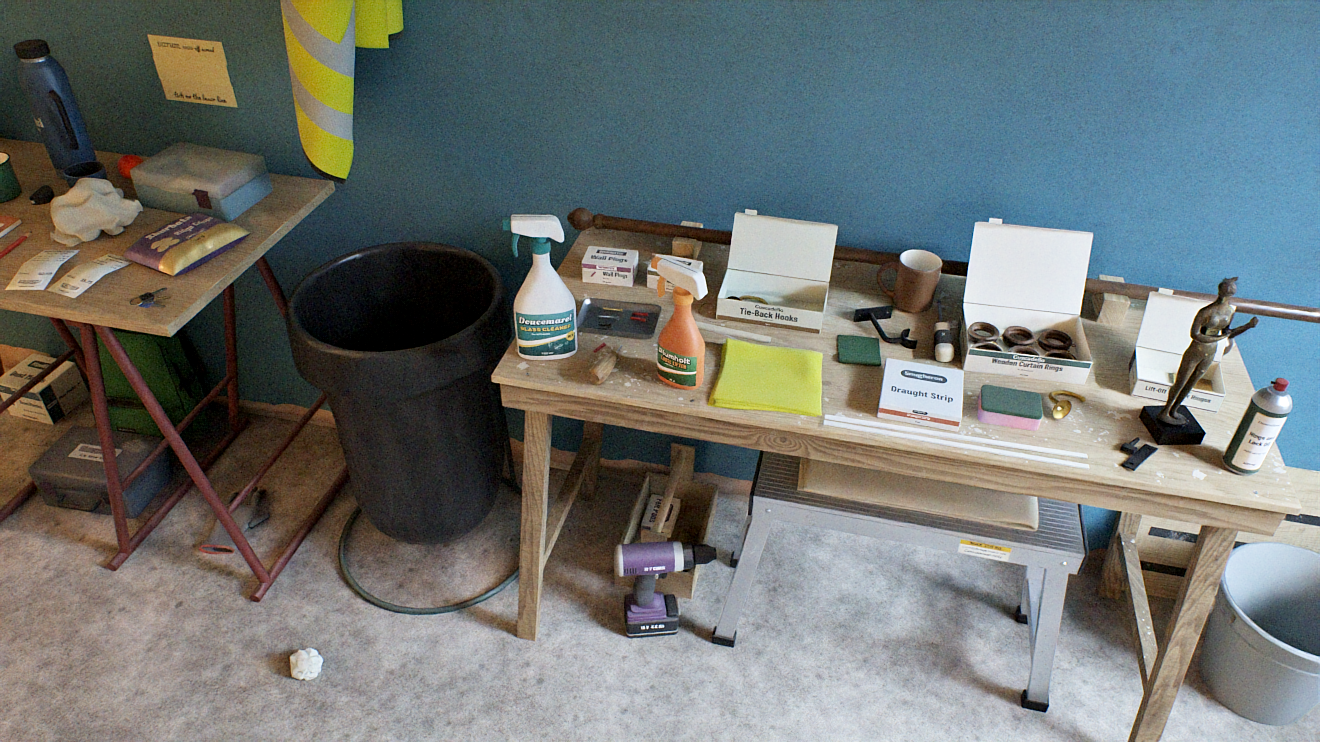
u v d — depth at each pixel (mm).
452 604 2236
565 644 2152
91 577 2284
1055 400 1597
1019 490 1544
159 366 2486
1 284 1824
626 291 1872
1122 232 1850
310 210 2112
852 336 1759
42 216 2036
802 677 2092
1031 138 1785
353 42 1836
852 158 1890
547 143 2029
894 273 1940
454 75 1987
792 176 1942
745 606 2243
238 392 2731
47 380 2685
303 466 2597
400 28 1913
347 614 2209
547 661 2115
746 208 2009
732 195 1999
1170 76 1666
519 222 1537
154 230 1995
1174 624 1678
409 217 2227
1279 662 1874
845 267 1955
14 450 2631
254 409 2755
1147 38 1639
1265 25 1586
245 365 2657
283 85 2098
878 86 1795
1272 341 1909
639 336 1737
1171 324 1660
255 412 2764
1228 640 1966
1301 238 1777
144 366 2482
